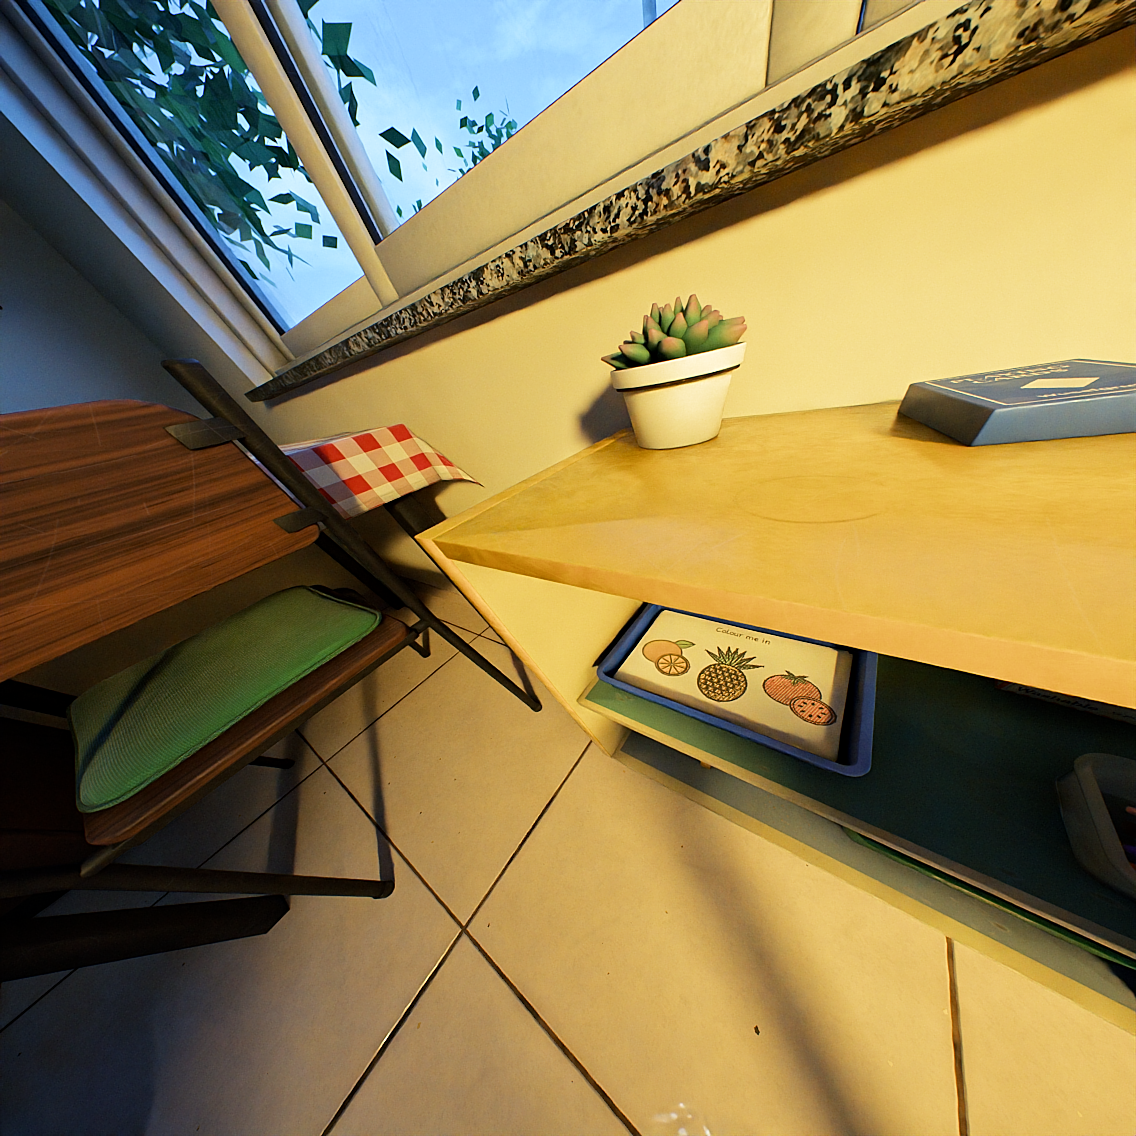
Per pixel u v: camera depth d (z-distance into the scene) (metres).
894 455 0.151
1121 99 0.130
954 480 0.122
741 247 0.208
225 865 0.619
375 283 0.400
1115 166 0.140
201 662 0.455
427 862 0.559
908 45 0.127
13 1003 0.512
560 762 0.656
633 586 0.118
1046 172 0.147
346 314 0.499
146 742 0.343
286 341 0.621
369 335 0.374
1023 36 0.117
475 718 0.784
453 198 0.295
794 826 0.446
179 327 0.632
